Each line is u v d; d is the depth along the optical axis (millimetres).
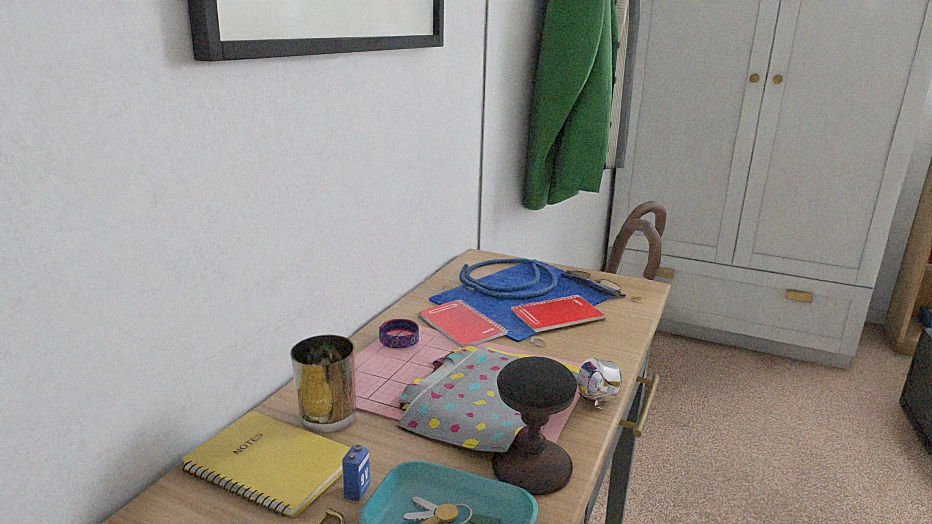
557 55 1418
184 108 618
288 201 783
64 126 514
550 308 1019
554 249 1977
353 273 946
